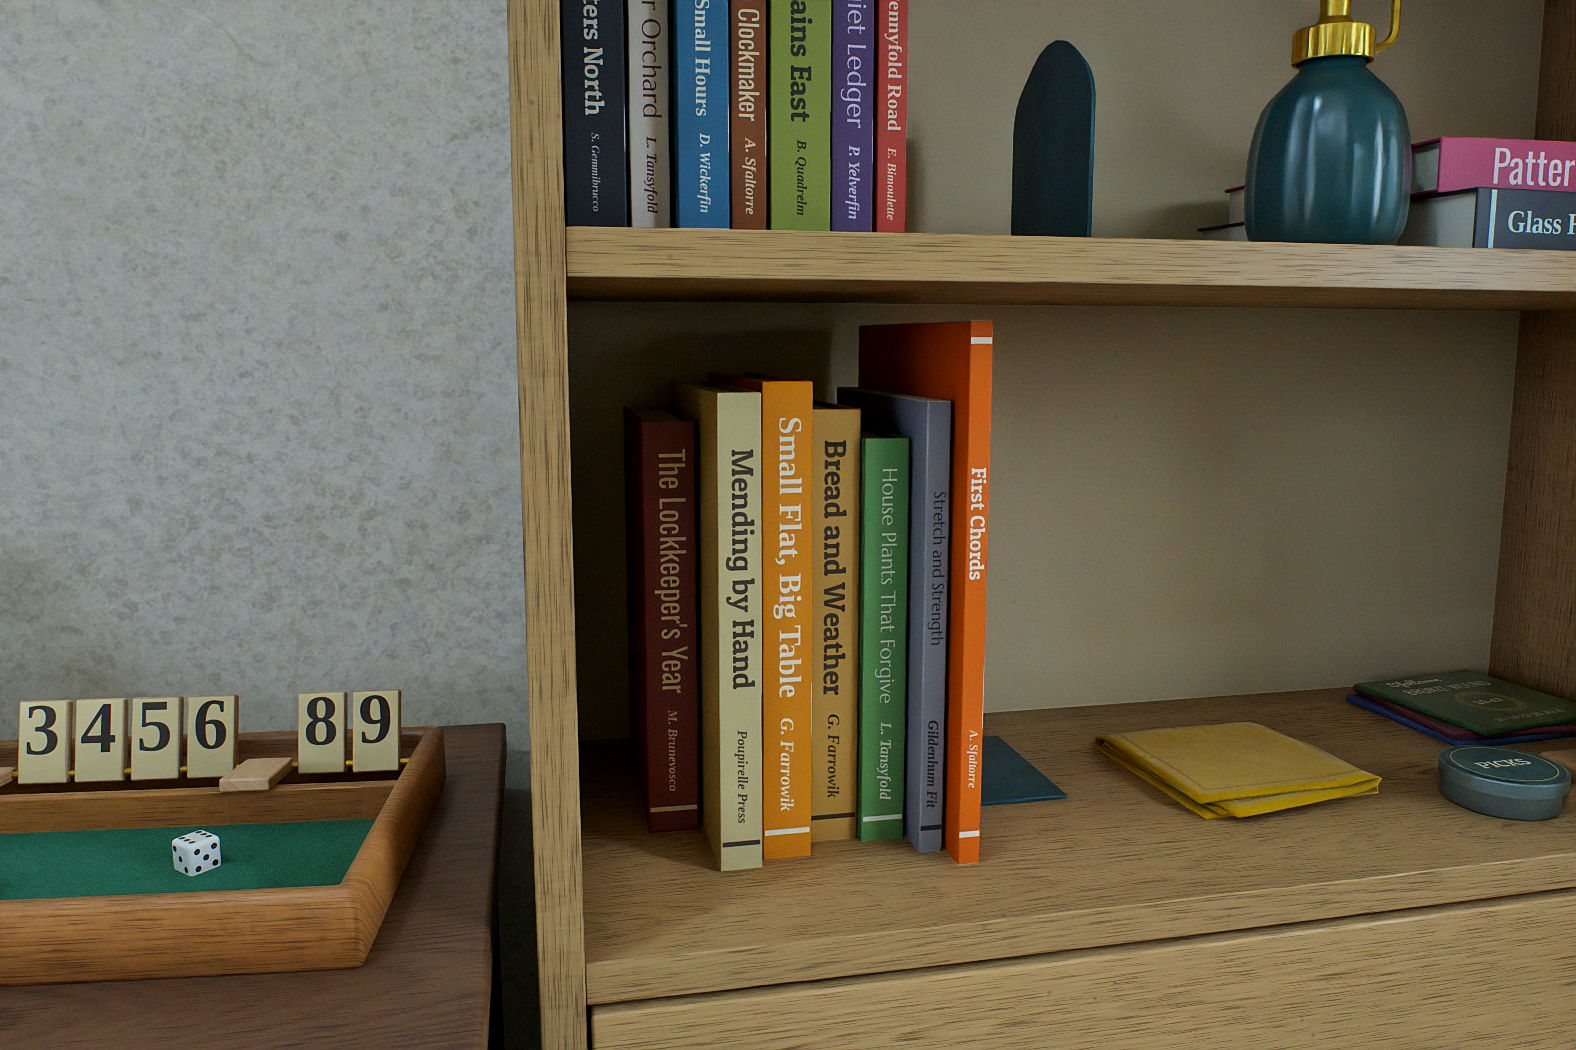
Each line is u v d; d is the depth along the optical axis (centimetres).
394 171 75.3
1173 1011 57.8
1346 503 90.5
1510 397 92.3
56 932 46.2
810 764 61.6
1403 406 90.3
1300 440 88.8
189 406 74.7
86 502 74.3
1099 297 68.1
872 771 63.6
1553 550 89.0
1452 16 86.5
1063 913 56.2
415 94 74.9
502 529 80.0
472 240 76.9
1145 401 85.7
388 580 78.9
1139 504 86.8
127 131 71.7
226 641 77.3
